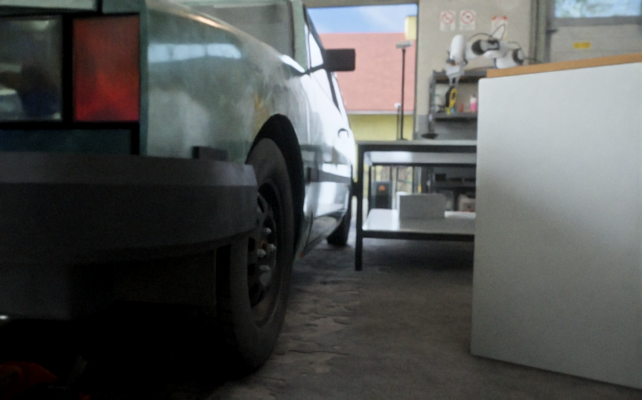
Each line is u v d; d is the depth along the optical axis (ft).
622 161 3.449
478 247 4.030
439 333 4.671
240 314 3.023
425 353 4.105
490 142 3.950
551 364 3.748
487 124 3.959
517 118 3.830
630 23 14.310
